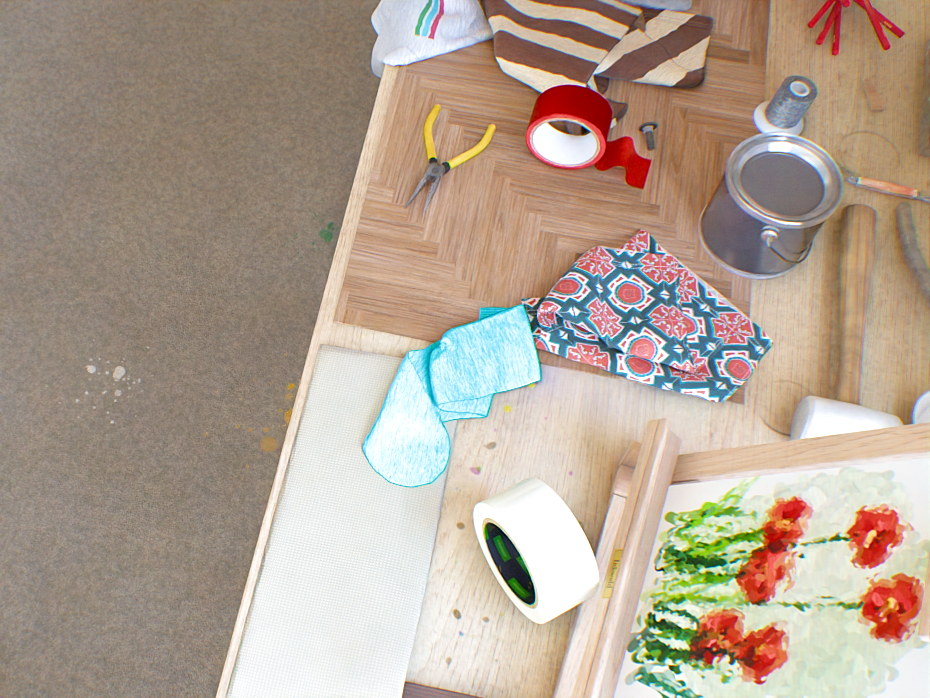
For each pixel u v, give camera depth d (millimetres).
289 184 2327
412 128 1238
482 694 958
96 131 2405
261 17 2544
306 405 1087
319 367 1105
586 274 1116
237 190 2324
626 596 911
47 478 2038
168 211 2304
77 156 2375
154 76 2472
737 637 825
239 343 2157
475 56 1284
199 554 1964
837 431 1009
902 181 1192
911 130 1223
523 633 981
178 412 2092
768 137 1105
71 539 1983
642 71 1238
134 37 2526
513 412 1079
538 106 1169
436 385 1072
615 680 888
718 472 933
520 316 1108
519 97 1254
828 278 1139
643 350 1082
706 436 1063
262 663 972
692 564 896
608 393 1086
